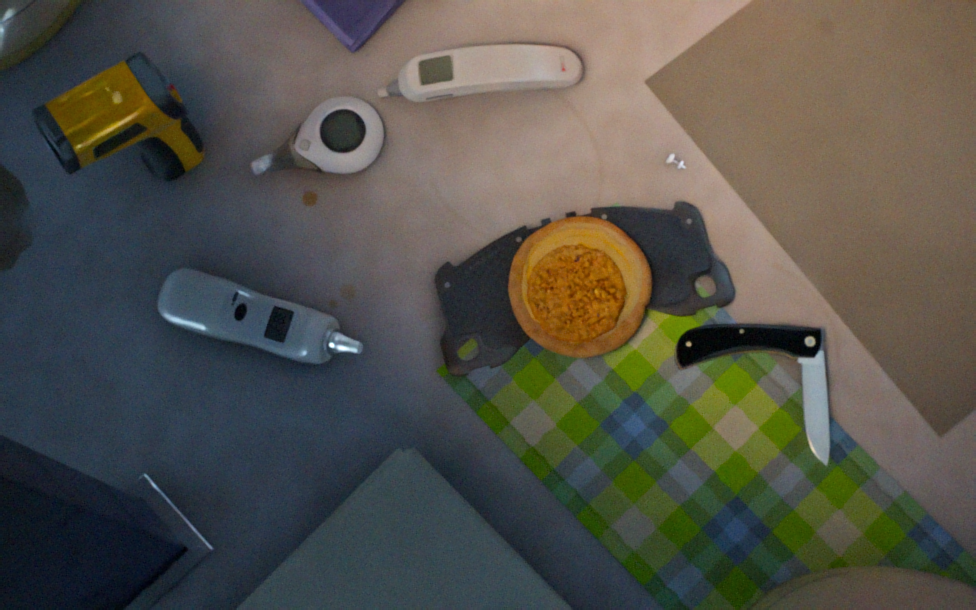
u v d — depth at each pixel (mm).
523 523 1106
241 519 1109
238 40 1184
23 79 1179
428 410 1124
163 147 1098
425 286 1143
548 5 1187
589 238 1122
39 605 916
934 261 1142
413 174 1161
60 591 928
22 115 1173
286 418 1123
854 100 1168
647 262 1124
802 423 1118
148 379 1130
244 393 1127
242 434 1121
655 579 1096
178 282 1120
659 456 1114
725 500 1107
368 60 1180
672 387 1124
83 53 1183
